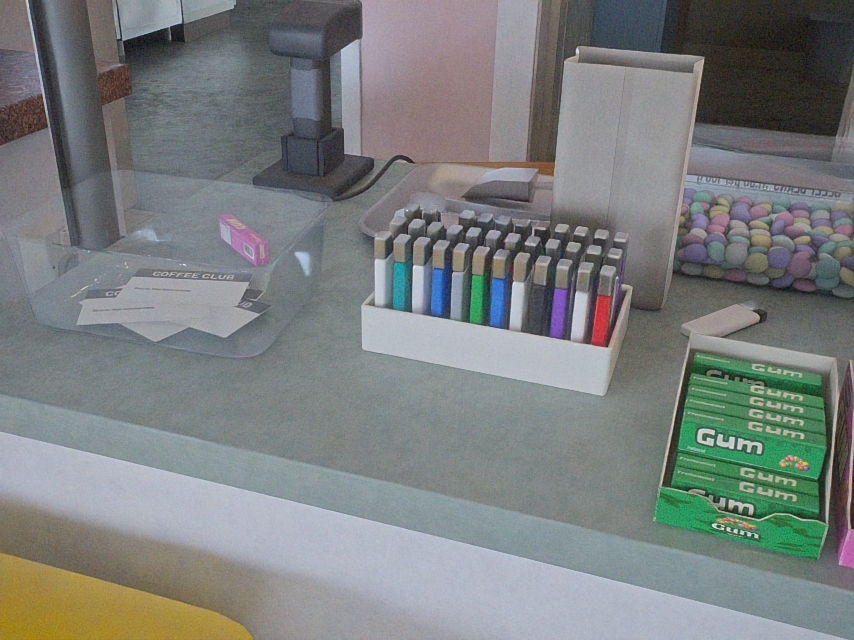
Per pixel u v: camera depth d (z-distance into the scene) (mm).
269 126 4204
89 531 642
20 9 2713
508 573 539
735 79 5195
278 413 581
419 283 626
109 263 768
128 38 5140
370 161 977
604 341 603
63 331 666
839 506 500
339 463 538
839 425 544
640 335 682
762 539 483
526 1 2482
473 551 540
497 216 850
